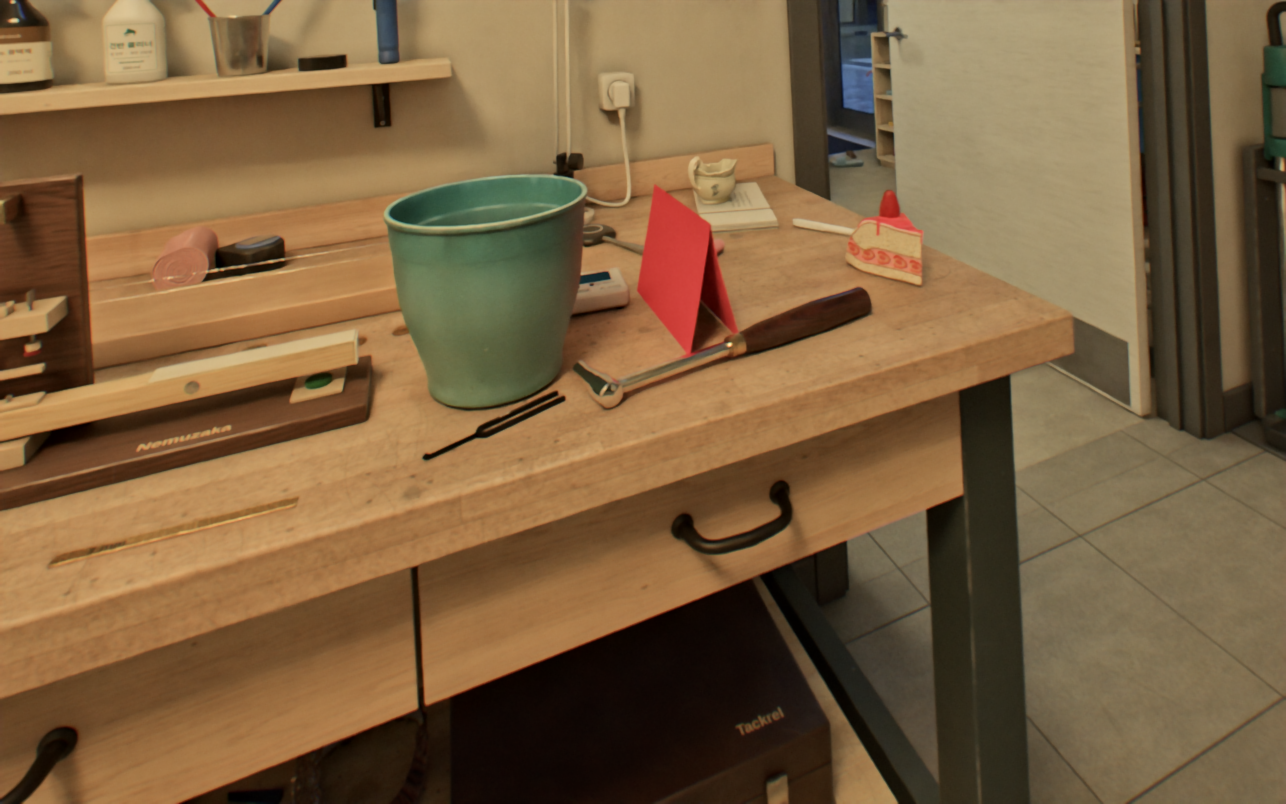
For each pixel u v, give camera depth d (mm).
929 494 744
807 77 1423
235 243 1008
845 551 1456
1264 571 1453
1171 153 1906
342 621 537
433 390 641
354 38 1126
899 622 1377
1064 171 2166
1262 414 1906
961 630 778
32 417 561
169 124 1034
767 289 852
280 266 1011
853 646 1332
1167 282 1921
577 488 556
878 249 874
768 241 1016
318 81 992
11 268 586
